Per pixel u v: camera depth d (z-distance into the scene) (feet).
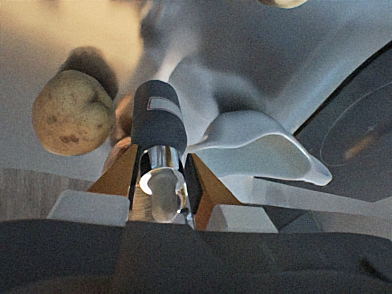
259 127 0.704
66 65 0.613
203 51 0.680
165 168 0.289
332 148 1.232
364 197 2.038
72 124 0.520
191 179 0.289
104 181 0.207
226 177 1.241
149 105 0.376
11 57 0.577
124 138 0.837
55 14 0.524
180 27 0.613
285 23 0.660
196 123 0.893
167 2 0.555
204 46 0.669
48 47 0.569
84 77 0.551
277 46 0.716
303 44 0.727
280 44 0.713
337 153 1.288
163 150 0.313
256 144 0.970
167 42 0.637
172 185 0.293
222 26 0.634
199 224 0.247
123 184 0.210
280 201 1.645
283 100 0.902
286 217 4.553
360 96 0.958
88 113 0.536
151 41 0.624
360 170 1.555
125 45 0.616
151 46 0.635
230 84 0.791
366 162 1.478
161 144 0.332
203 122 0.897
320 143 1.165
